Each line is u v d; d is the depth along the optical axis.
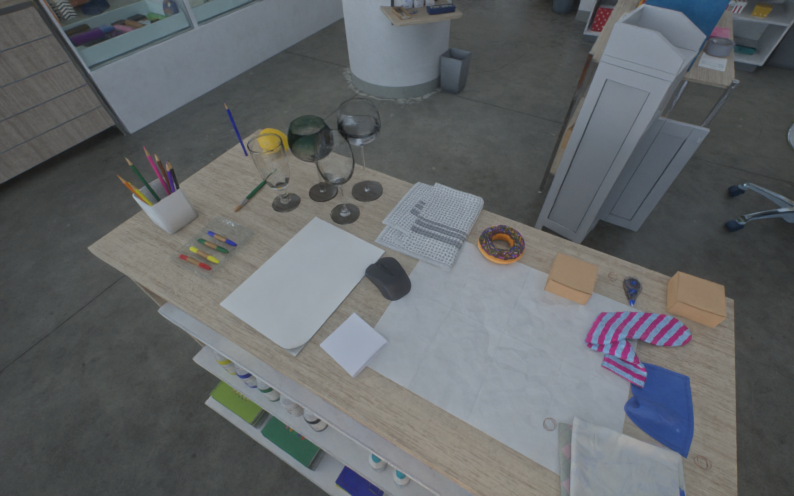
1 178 2.293
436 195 0.926
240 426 1.363
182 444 1.433
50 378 1.606
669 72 1.257
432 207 0.898
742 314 1.782
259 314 0.724
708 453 0.567
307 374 0.652
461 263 0.808
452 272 0.793
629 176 1.790
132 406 1.527
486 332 0.701
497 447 0.575
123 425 1.480
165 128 2.878
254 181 0.995
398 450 0.812
